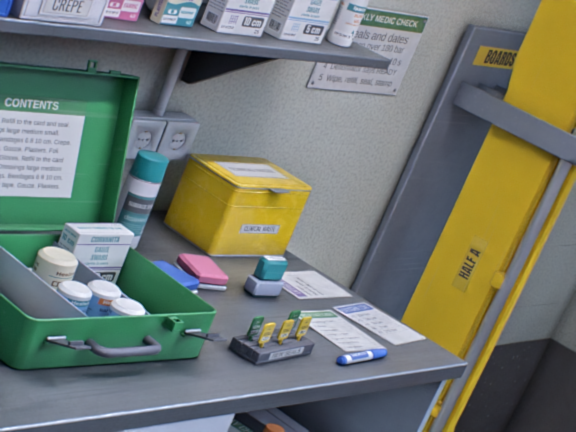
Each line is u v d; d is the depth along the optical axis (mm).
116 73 2458
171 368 2312
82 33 2290
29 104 2391
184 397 2230
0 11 2169
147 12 2539
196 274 2660
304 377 2446
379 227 3554
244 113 3035
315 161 3277
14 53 2547
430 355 2726
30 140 2410
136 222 2715
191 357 2366
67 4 2248
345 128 3291
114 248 2470
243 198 2820
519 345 4404
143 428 2179
